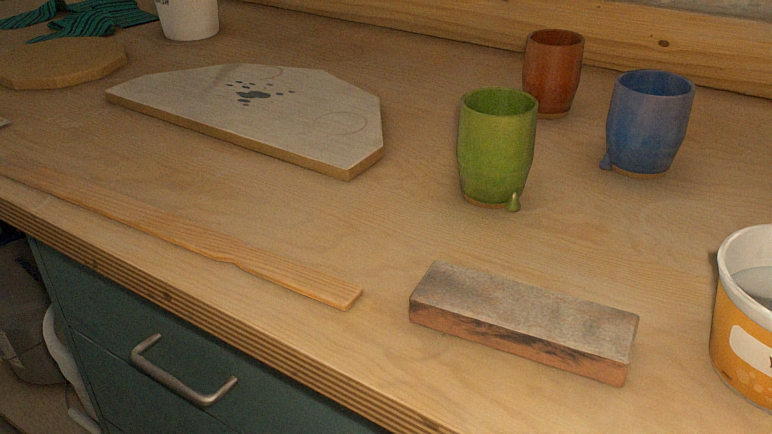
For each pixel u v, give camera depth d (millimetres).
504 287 460
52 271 753
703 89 820
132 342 716
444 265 483
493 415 397
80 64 893
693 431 384
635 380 418
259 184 639
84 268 695
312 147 669
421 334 457
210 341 606
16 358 1370
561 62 709
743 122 737
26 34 1066
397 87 844
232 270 523
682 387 413
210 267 527
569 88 729
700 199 601
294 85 814
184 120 744
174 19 1003
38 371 1390
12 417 1344
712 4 793
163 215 581
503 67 899
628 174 636
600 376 413
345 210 596
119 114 788
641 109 592
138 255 543
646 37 836
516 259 529
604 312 436
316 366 443
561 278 507
